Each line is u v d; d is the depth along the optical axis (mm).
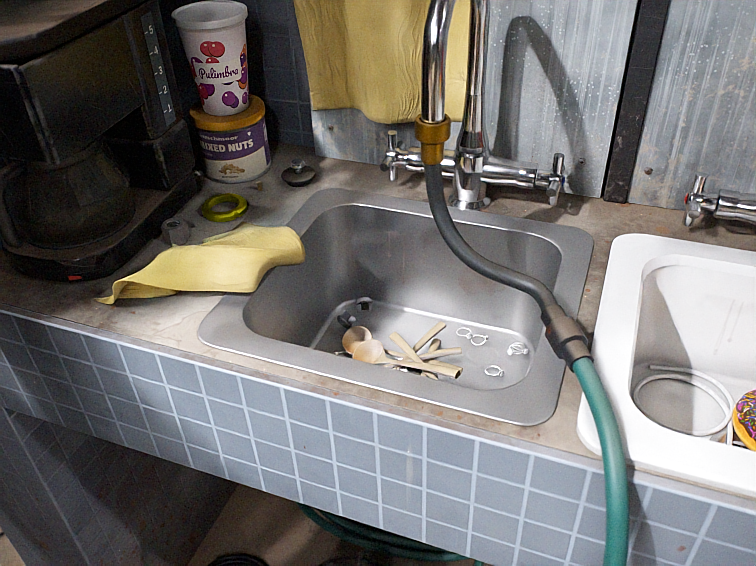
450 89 870
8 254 775
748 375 813
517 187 918
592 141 846
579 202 883
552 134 859
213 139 916
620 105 834
